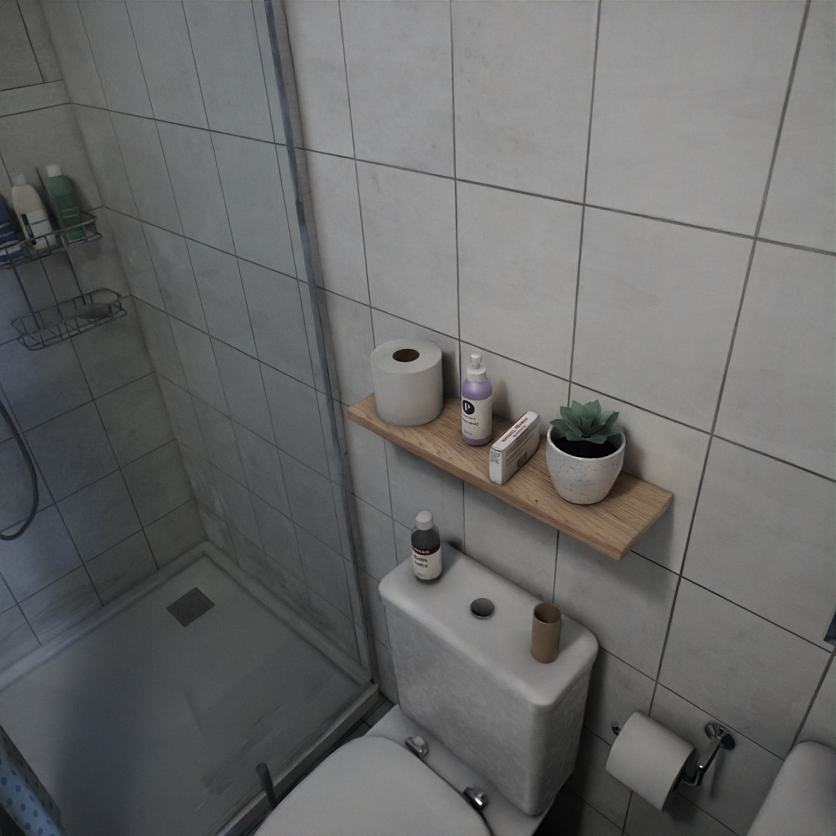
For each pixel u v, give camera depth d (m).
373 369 1.080
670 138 0.729
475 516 1.277
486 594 1.247
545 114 0.816
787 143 0.656
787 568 0.866
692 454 0.887
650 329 0.848
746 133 0.677
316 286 1.264
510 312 0.993
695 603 0.999
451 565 1.309
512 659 1.133
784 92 0.639
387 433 1.097
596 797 1.428
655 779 1.069
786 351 0.745
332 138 1.086
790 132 0.650
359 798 1.296
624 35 0.714
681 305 0.805
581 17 0.736
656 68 0.707
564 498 0.931
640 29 0.701
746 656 0.977
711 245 0.750
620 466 0.894
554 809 1.578
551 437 0.931
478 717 1.234
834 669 0.885
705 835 1.230
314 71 1.048
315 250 1.233
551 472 0.918
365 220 1.120
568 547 1.136
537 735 1.128
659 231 0.783
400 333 1.188
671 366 0.851
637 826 1.370
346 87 1.017
